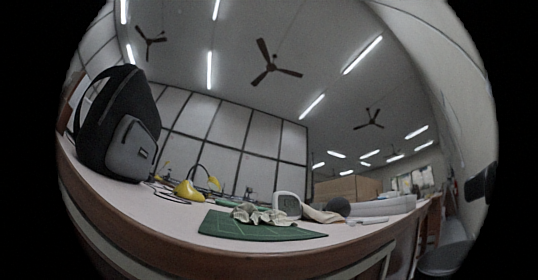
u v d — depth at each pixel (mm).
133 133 153
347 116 3705
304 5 1328
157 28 1353
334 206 403
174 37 1723
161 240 55
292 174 3596
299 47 2102
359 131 4293
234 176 2969
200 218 163
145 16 904
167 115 2769
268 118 4034
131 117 144
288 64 2494
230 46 2150
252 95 3448
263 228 182
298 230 190
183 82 3007
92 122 56
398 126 3555
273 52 2266
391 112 3088
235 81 3028
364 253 113
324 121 4110
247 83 3074
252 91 3314
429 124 2879
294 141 4077
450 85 423
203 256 64
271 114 4111
